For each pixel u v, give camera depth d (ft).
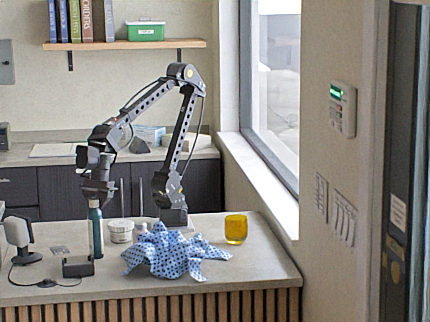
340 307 6.917
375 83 5.720
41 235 9.393
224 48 13.609
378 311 6.116
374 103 5.748
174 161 9.492
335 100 6.466
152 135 13.905
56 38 13.609
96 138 8.474
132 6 14.212
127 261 8.284
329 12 6.854
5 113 14.322
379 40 5.649
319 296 7.617
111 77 14.435
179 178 9.412
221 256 8.510
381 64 5.690
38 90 14.311
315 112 7.456
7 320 7.825
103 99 14.502
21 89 14.267
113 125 8.538
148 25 13.754
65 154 13.293
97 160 8.444
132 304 8.015
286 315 8.273
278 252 8.732
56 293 7.720
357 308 6.268
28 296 7.681
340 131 6.333
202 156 13.449
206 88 14.715
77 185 13.286
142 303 8.027
